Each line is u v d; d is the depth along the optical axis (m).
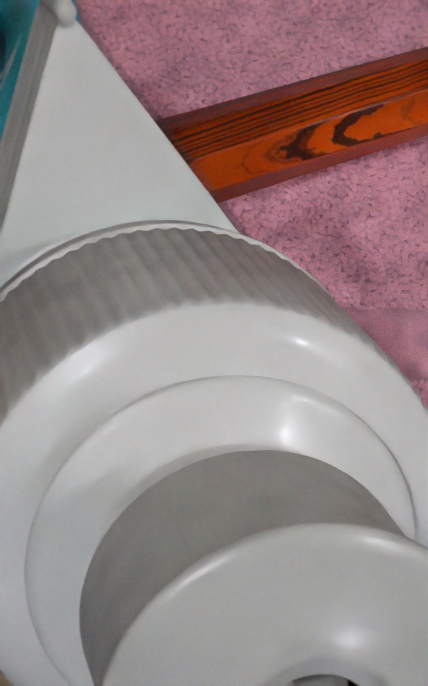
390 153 0.520
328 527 0.107
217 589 0.106
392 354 0.499
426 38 0.534
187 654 0.107
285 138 0.492
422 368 0.498
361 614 0.109
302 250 0.507
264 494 0.115
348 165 0.517
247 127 0.491
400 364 0.498
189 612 0.106
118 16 0.528
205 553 0.109
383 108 0.499
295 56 0.528
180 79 0.522
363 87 0.499
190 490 0.118
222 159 0.488
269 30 0.530
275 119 0.492
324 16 0.534
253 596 0.107
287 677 0.107
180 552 0.111
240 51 0.527
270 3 0.534
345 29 0.533
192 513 0.115
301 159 0.496
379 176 0.517
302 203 0.512
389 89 0.500
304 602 0.107
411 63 0.504
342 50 0.530
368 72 0.502
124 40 0.525
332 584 0.108
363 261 0.508
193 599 0.106
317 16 0.533
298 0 0.535
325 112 0.495
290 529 0.107
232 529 0.111
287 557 0.107
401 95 0.500
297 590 0.107
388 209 0.514
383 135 0.502
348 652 0.108
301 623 0.107
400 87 0.501
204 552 0.110
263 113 0.493
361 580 0.108
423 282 0.507
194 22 0.529
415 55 0.508
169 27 0.528
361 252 0.509
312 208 0.512
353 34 0.532
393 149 0.520
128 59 0.523
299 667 0.107
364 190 0.515
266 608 0.107
